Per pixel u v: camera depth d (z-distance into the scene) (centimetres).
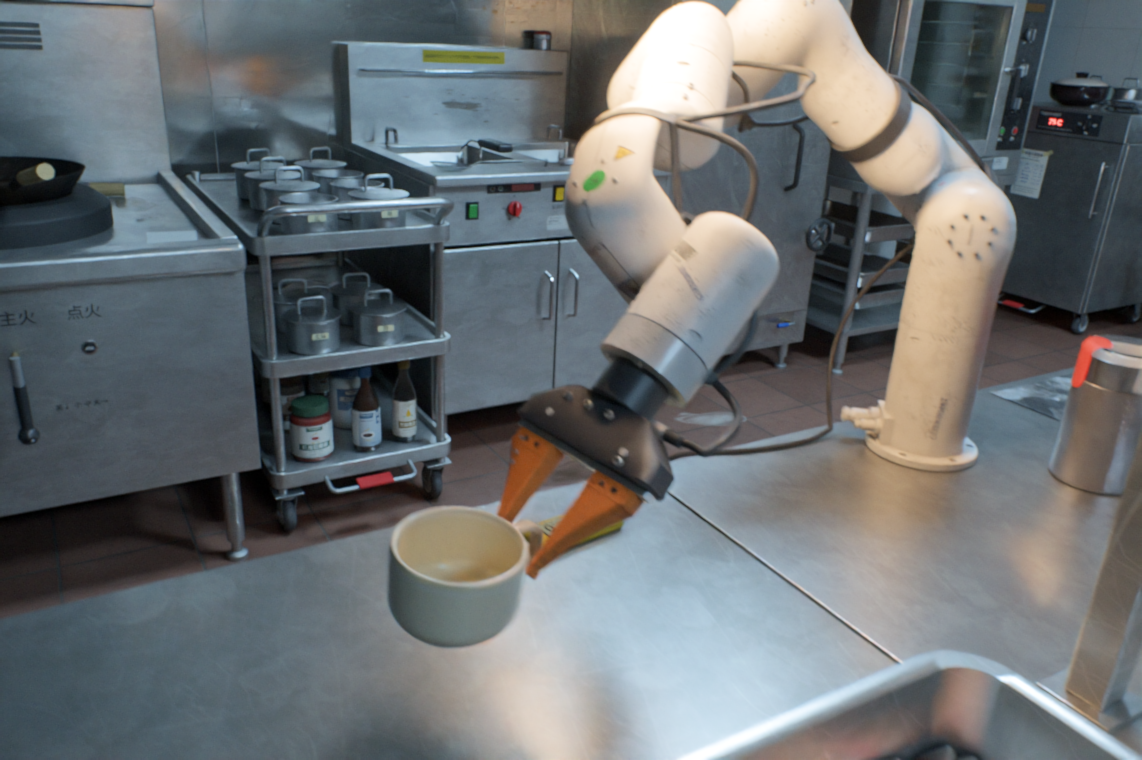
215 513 241.6
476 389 271.6
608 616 74.7
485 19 314.4
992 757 55.0
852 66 93.4
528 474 64.8
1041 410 121.1
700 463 101.9
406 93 300.2
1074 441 99.7
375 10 295.0
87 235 198.0
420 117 305.3
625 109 71.2
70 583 209.7
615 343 63.5
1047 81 481.3
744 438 301.7
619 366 64.0
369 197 214.5
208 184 268.9
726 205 311.9
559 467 275.8
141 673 65.8
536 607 75.4
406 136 305.1
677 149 71.5
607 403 64.0
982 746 55.5
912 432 103.6
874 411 108.6
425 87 302.7
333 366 220.7
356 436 239.1
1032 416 119.4
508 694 65.6
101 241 195.4
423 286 259.4
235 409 203.3
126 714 62.0
